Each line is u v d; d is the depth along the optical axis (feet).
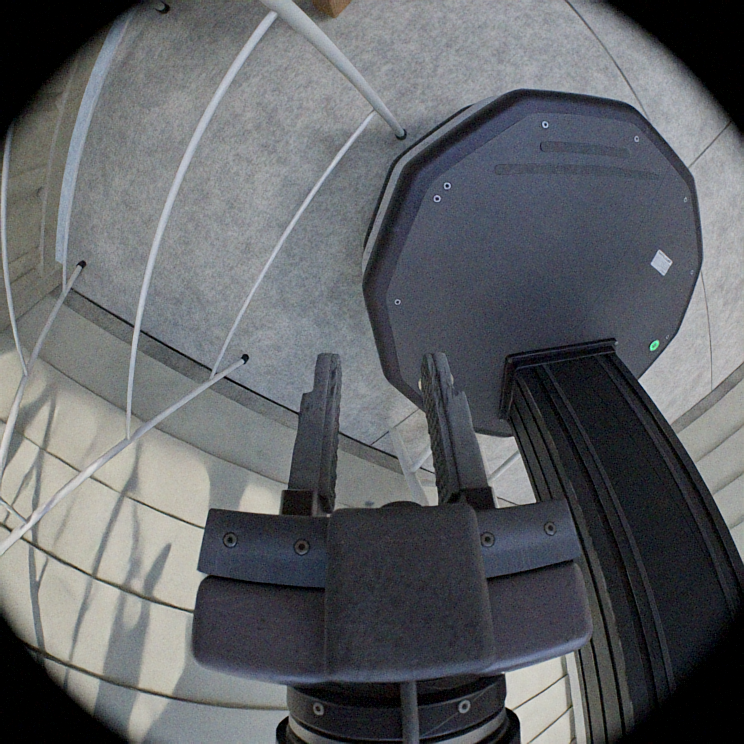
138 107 0.983
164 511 1.485
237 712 0.901
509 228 0.846
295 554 0.225
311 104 1.147
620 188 0.695
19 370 1.150
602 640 0.469
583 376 1.052
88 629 0.751
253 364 2.327
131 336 1.986
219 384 2.355
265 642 0.169
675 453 0.703
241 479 1.968
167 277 1.774
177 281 1.803
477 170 0.730
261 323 2.070
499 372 1.265
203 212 1.505
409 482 2.363
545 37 0.788
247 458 2.127
